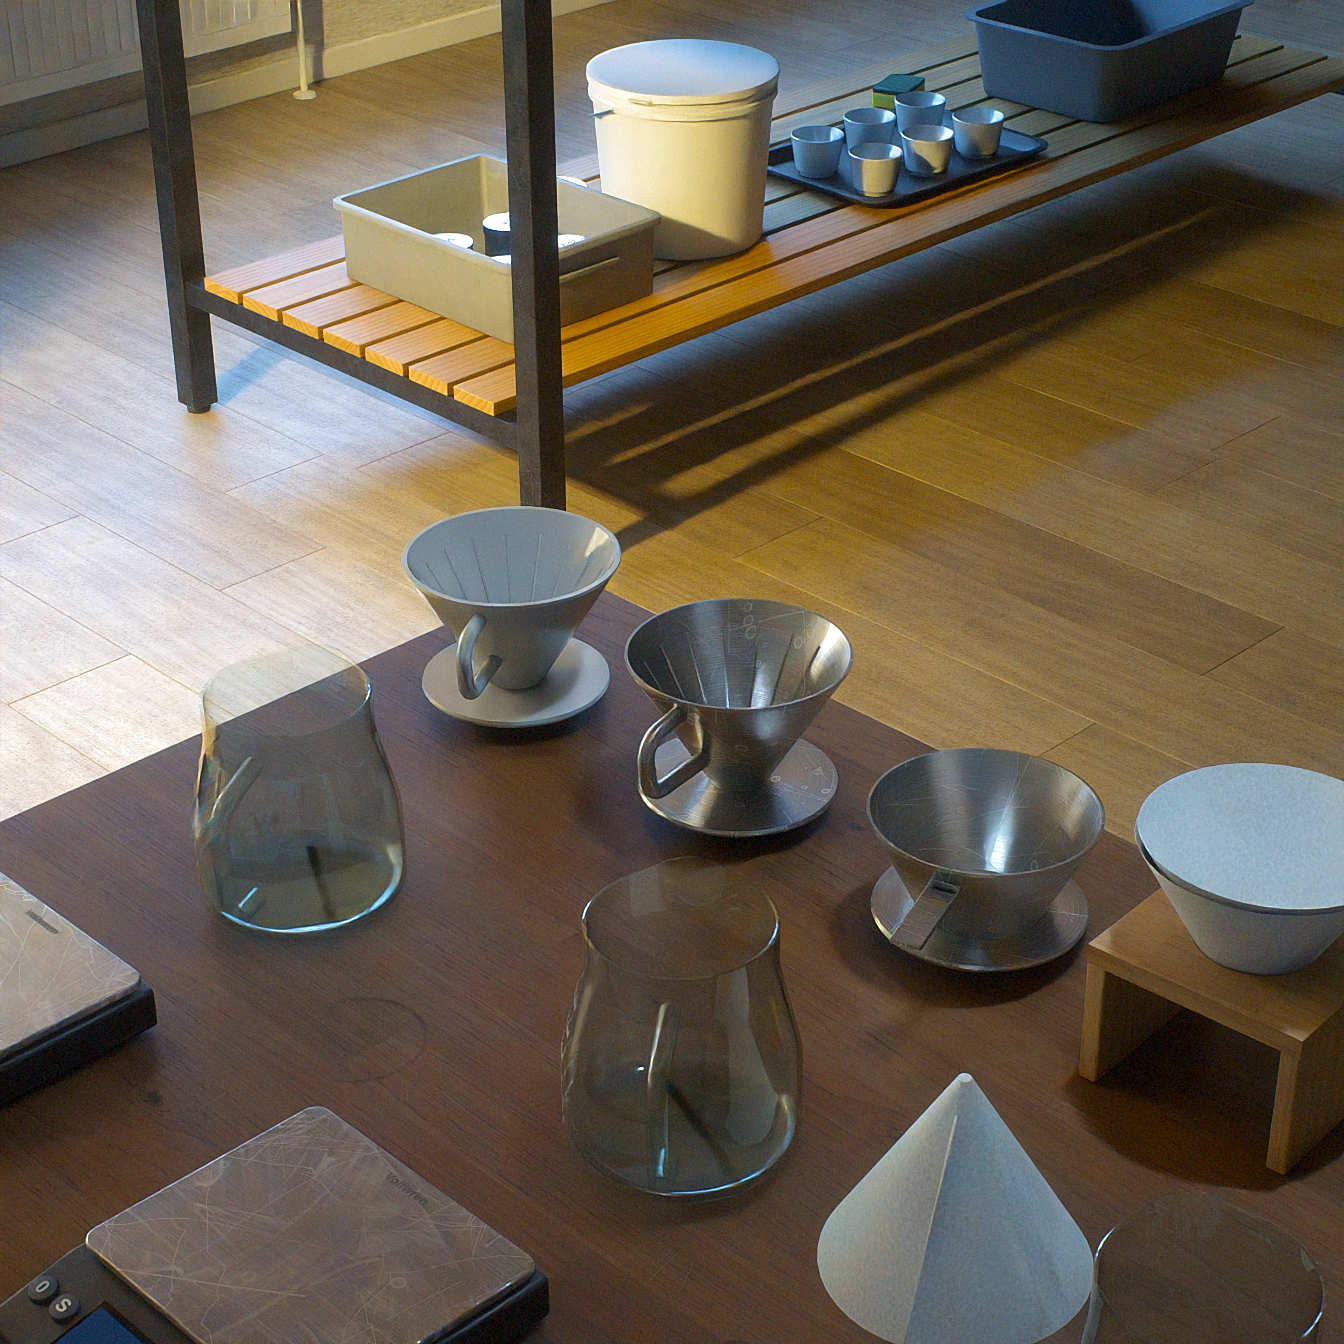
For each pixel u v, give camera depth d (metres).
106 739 3.287
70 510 3.840
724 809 1.433
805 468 3.941
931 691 3.371
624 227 3.793
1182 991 1.194
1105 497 3.848
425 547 1.545
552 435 3.525
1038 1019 1.297
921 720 3.310
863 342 4.352
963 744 3.259
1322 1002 1.182
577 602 1.487
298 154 5.188
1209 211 4.870
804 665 1.457
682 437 4.039
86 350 4.351
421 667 1.602
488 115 5.386
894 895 1.361
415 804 1.470
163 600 3.600
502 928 1.367
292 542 3.746
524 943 1.355
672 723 1.379
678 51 4.058
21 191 5.017
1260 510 3.808
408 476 3.929
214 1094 1.252
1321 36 5.810
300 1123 1.185
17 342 4.382
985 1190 1.102
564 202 3.972
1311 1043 1.167
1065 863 1.285
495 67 5.666
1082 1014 1.300
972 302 4.498
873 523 3.782
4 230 4.838
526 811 1.462
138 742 3.280
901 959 1.341
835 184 4.287
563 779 1.491
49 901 1.391
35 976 1.282
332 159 5.160
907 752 1.513
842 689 3.378
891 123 4.363
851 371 4.250
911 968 1.334
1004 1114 1.235
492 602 1.570
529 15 3.239
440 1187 1.194
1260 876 1.246
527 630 1.491
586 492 3.878
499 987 1.323
